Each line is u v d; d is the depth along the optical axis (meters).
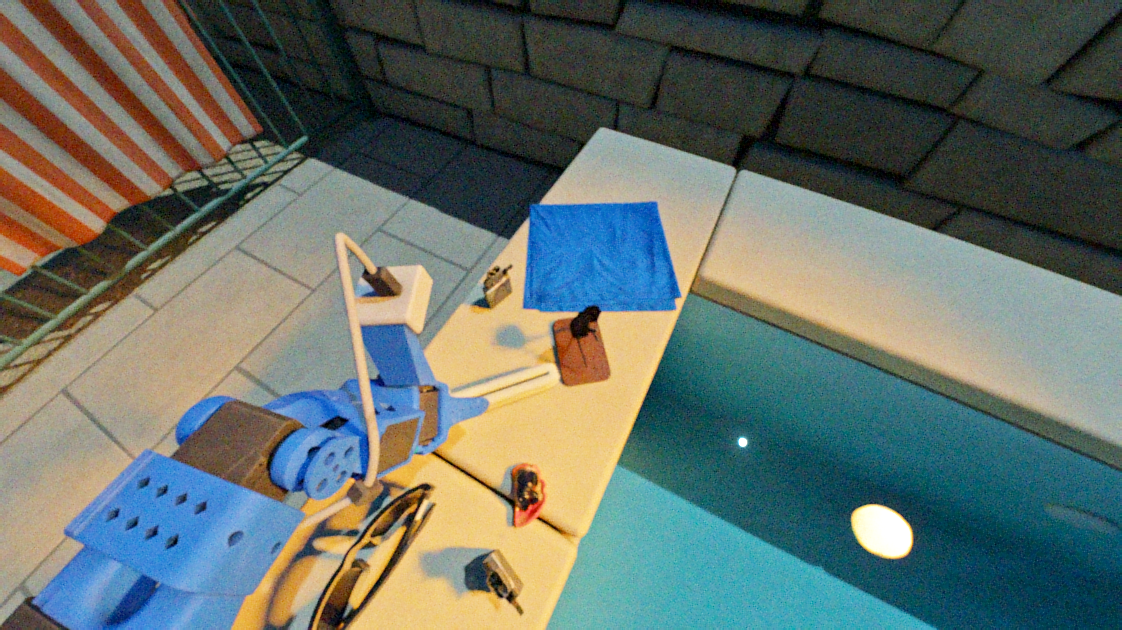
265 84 1.691
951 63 0.627
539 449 0.328
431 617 0.266
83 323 1.008
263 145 1.435
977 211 0.788
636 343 0.382
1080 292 0.413
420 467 0.320
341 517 0.300
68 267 1.119
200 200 1.271
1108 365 0.364
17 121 0.731
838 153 0.833
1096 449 0.340
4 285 1.085
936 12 0.584
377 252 1.132
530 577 0.278
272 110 1.569
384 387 0.197
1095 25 0.505
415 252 1.131
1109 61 0.524
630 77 0.920
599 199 0.495
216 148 1.060
